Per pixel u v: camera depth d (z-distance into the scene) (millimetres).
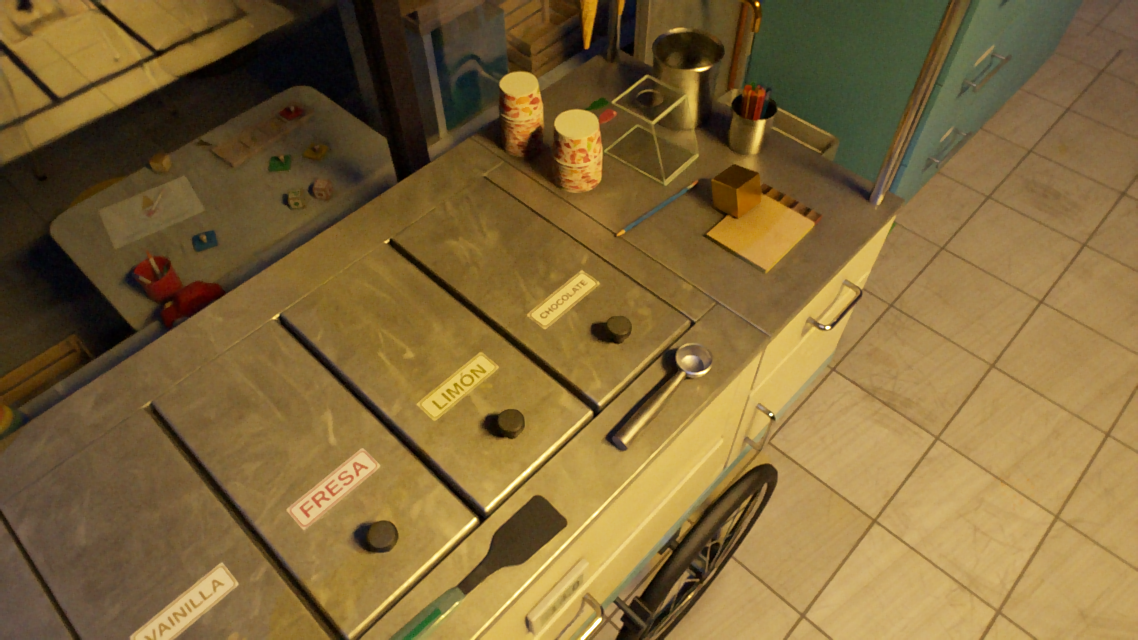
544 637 1025
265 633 804
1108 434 1961
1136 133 2649
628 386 987
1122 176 2523
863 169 2153
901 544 1798
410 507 885
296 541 863
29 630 818
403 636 806
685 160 1242
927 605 1714
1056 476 1893
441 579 842
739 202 1127
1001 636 1672
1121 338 2136
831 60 2020
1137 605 1705
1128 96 2771
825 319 1247
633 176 1222
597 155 1165
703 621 1703
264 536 868
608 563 1063
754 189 1136
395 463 919
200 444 940
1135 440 1948
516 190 1208
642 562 1254
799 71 2111
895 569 1763
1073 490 1872
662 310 1050
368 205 1194
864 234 1136
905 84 1913
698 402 970
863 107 2036
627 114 1315
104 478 915
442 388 981
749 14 2018
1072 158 2579
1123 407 2007
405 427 948
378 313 1057
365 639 805
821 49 2022
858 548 1794
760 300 1066
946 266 2306
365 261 1115
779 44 2105
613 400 975
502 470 911
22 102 2884
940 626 1687
